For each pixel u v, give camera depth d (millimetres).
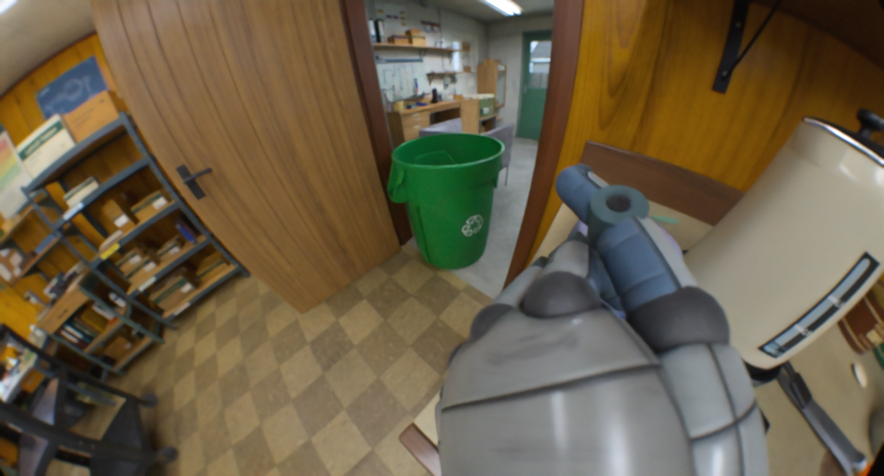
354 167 946
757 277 56
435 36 2184
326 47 591
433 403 122
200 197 513
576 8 205
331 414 667
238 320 1044
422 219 1065
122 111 383
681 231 215
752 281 59
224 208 598
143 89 242
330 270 1116
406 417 667
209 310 1094
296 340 958
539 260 80
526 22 2351
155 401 467
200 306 1118
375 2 1457
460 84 2960
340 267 1161
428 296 1163
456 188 845
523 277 68
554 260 50
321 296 1149
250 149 590
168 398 527
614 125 287
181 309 946
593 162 339
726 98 125
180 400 548
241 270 1445
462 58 2802
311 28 516
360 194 1042
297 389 744
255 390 708
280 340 953
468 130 2844
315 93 661
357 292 1221
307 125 703
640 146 272
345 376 812
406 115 1924
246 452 462
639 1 142
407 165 825
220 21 312
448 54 2491
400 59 1927
